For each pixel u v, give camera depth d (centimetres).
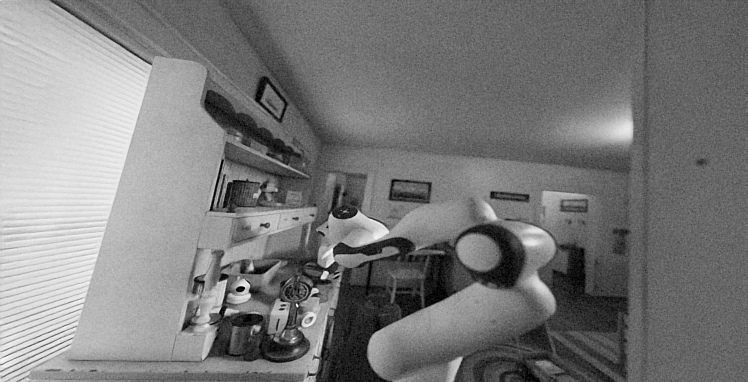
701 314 26.1
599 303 345.8
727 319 24.2
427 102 199.4
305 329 84.1
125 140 80.2
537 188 388.9
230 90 125.6
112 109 74.9
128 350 62.6
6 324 58.6
